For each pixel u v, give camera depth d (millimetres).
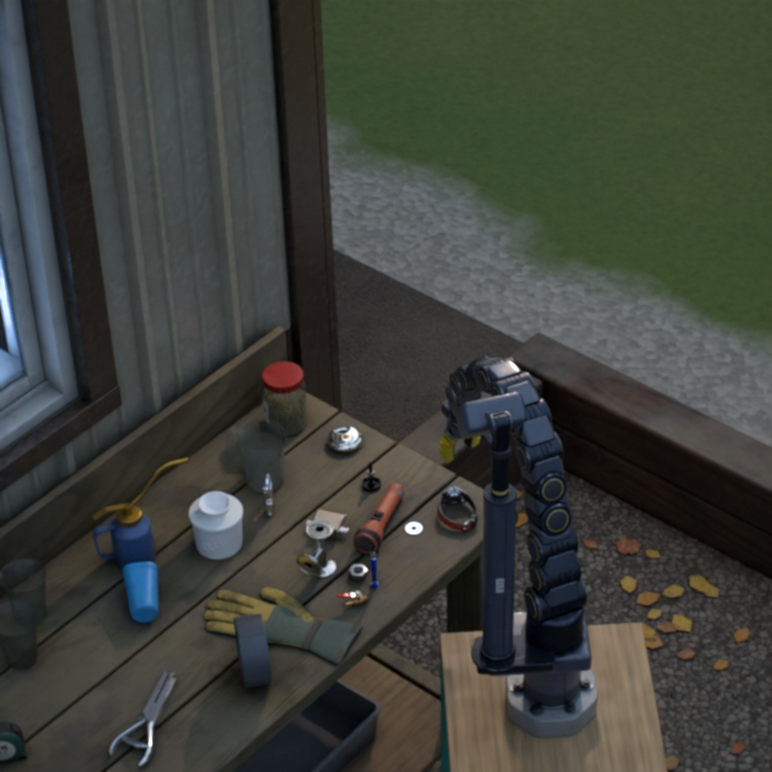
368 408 5511
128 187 3652
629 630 3784
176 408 3994
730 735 4609
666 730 4629
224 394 4099
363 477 4036
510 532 3291
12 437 3723
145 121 3643
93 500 3903
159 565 3863
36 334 3734
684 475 4999
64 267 3624
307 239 4139
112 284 3758
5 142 3465
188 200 3825
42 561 3855
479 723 3623
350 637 3697
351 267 5989
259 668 3552
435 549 3881
